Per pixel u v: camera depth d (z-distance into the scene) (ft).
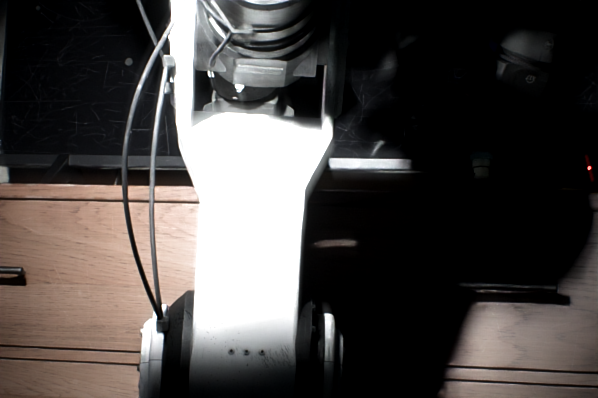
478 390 6.871
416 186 8.620
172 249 7.297
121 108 8.437
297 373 5.541
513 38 7.447
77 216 7.434
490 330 6.887
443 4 8.052
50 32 8.592
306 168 5.704
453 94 7.992
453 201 6.982
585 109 7.816
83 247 7.409
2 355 7.454
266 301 5.611
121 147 8.412
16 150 8.563
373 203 7.074
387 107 8.070
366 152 8.071
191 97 5.791
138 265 5.411
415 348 6.961
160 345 5.590
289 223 5.670
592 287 6.798
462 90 7.564
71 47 8.551
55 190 7.467
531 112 7.623
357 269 7.067
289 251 5.654
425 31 8.065
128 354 7.297
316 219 7.141
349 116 8.115
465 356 6.902
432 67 8.035
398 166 8.023
